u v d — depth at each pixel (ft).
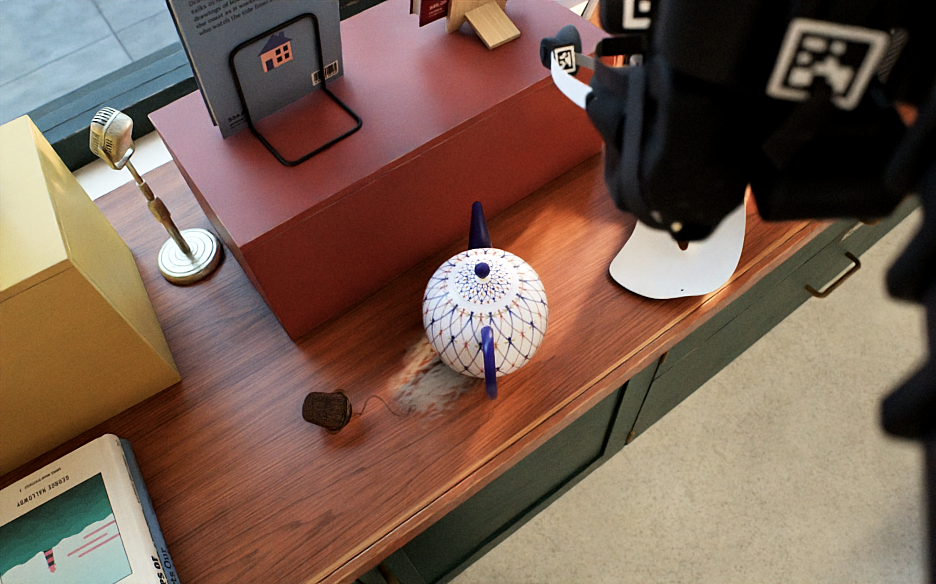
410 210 2.519
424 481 2.268
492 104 2.404
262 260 2.202
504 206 2.914
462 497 2.275
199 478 2.319
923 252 0.512
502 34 2.593
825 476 3.948
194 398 2.500
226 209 2.193
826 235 3.288
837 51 0.666
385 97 2.464
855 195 0.779
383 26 2.726
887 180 0.630
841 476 3.940
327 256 2.399
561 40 1.607
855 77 0.684
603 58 2.616
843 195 0.780
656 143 0.876
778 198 0.794
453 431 2.365
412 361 2.535
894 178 0.620
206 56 1.987
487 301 2.130
